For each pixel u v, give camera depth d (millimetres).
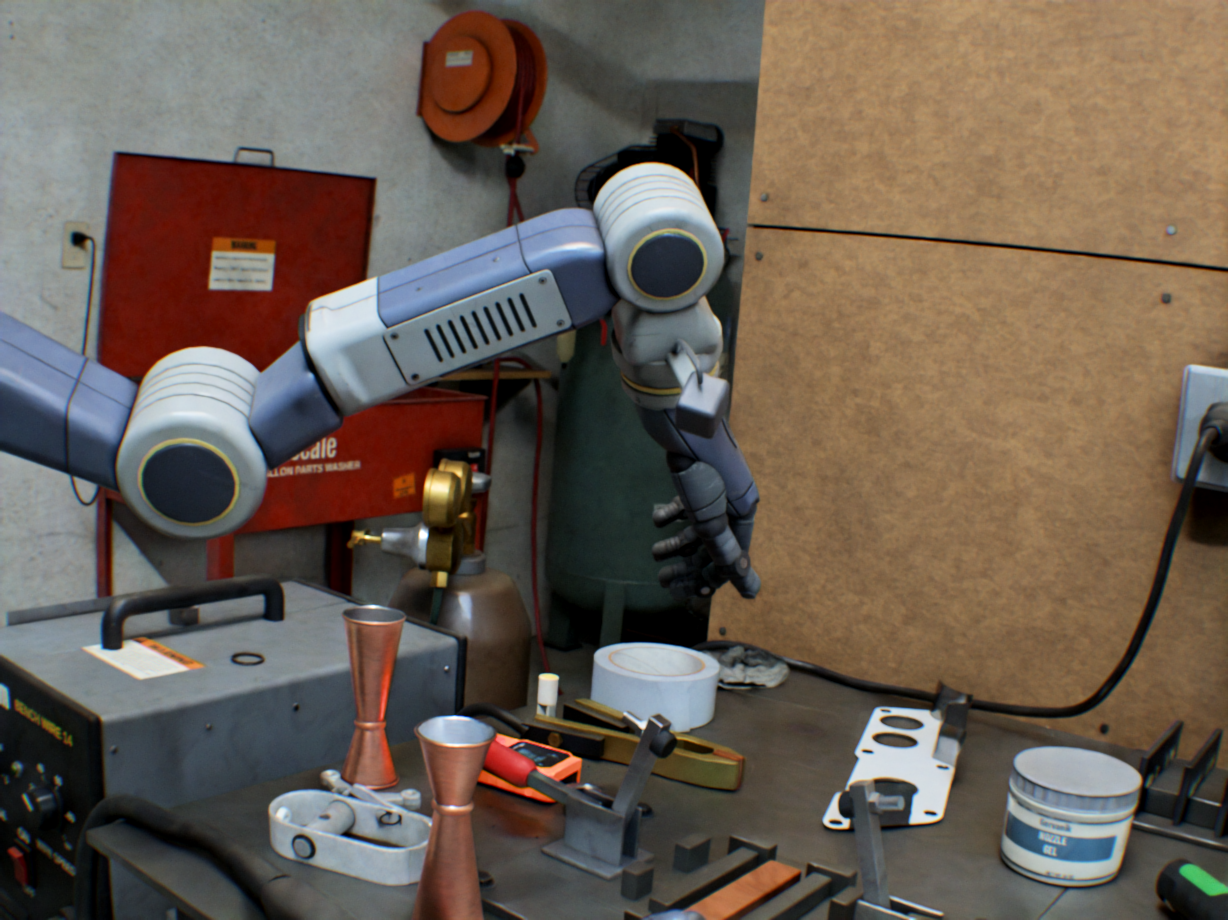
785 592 1376
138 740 1016
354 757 911
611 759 1007
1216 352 1079
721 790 968
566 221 717
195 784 1071
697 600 3134
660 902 732
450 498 1313
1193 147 1072
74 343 2842
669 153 3901
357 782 907
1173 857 872
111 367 2896
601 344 3653
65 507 2893
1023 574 1211
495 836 852
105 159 2814
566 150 4113
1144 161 1102
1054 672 1198
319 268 3345
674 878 794
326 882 757
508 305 706
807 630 1363
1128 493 1141
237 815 835
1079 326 1157
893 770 1025
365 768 908
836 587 1338
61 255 2769
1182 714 1120
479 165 3814
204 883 732
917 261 1253
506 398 3804
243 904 714
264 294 3218
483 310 705
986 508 1230
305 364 723
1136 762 995
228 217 3076
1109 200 1127
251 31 3069
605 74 4199
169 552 3162
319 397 717
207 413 708
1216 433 938
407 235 3637
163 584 3161
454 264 717
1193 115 1068
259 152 3098
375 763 910
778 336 1357
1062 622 1190
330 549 3605
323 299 730
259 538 3393
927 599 1276
